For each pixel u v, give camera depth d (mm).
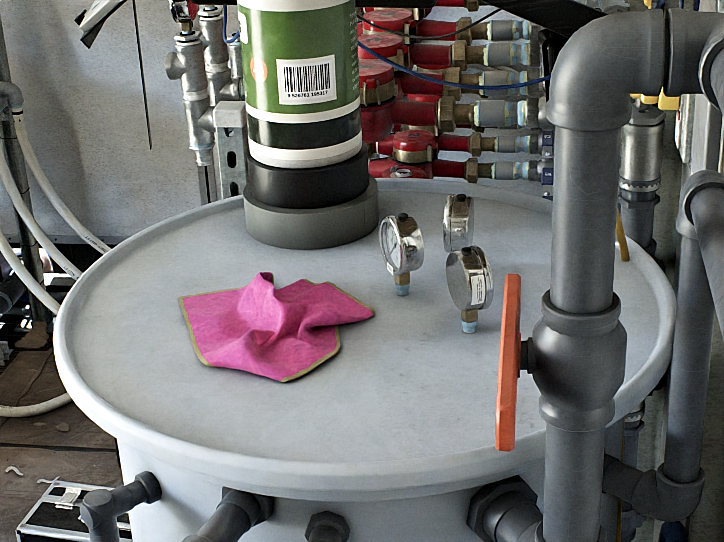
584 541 1052
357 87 1510
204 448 1121
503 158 3591
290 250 1524
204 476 1172
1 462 3196
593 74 868
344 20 1450
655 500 1177
